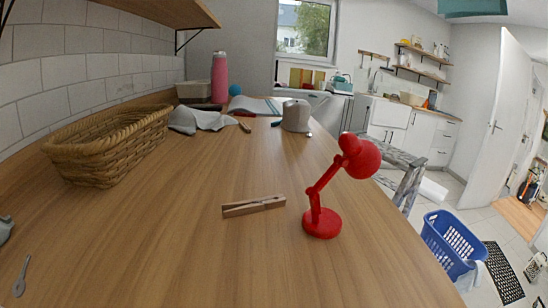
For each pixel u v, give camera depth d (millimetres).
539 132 1126
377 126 2043
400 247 162
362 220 202
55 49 219
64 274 96
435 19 1854
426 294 109
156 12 507
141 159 300
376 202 233
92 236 144
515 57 703
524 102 869
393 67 2270
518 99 882
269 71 1098
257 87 1138
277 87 1948
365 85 2390
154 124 316
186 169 285
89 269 112
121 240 150
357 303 115
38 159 219
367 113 2019
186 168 288
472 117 1844
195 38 984
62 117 289
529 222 1024
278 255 160
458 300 92
